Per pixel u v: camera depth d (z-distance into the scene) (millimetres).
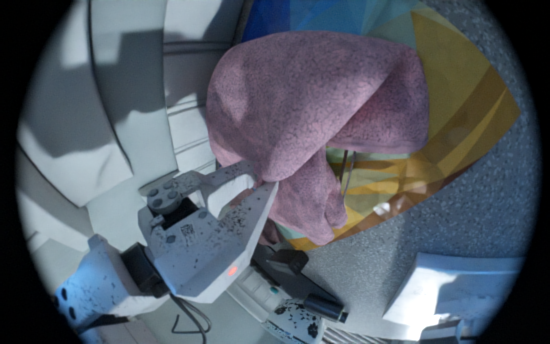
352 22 66
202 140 205
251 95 87
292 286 340
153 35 72
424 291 85
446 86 50
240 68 85
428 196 80
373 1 51
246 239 72
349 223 139
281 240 237
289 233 220
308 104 62
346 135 83
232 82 91
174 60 99
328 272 205
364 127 76
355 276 168
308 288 281
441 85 52
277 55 69
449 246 75
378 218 115
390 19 52
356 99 56
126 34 55
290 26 90
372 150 78
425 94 51
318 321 271
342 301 226
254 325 424
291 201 114
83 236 70
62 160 51
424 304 87
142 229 65
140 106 106
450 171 65
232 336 369
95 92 56
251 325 421
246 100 91
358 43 50
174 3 61
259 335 400
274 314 301
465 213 62
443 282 69
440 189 73
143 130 125
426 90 50
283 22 91
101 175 94
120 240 181
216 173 110
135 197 168
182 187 82
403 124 63
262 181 115
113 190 129
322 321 278
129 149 123
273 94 76
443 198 73
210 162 260
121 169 113
